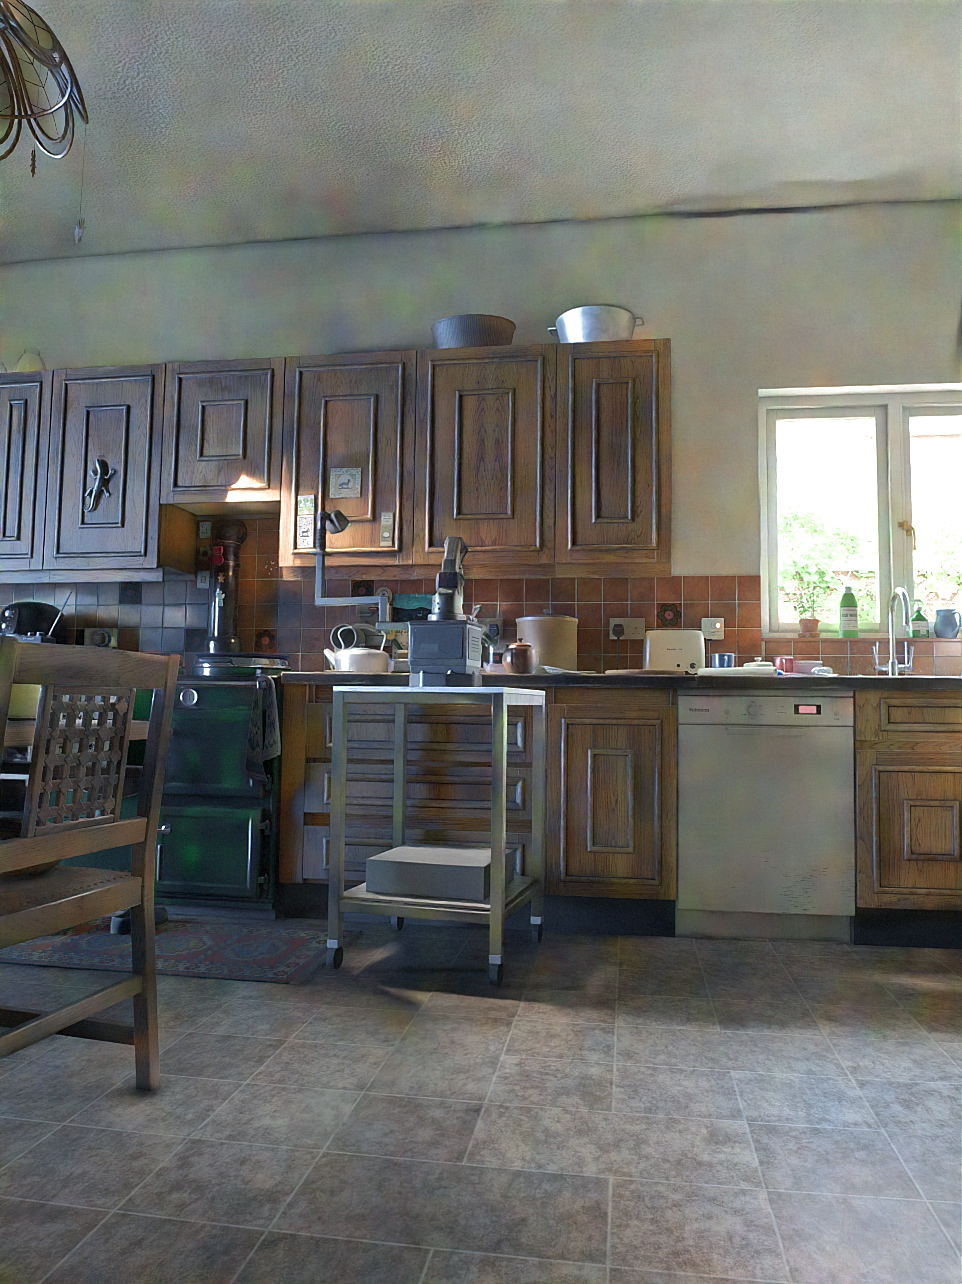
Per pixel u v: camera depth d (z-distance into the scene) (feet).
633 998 8.191
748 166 11.759
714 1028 7.426
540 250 13.231
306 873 10.943
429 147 11.471
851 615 12.287
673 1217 4.619
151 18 9.263
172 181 12.263
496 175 12.072
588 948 9.897
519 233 13.299
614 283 13.027
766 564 12.742
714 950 9.858
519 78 10.158
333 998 8.081
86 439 12.853
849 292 12.509
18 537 12.909
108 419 12.839
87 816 5.631
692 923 10.525
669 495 11.549
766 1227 4.527
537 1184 4.939
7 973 8.598
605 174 12.009
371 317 13.557
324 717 11.048
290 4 9.076
